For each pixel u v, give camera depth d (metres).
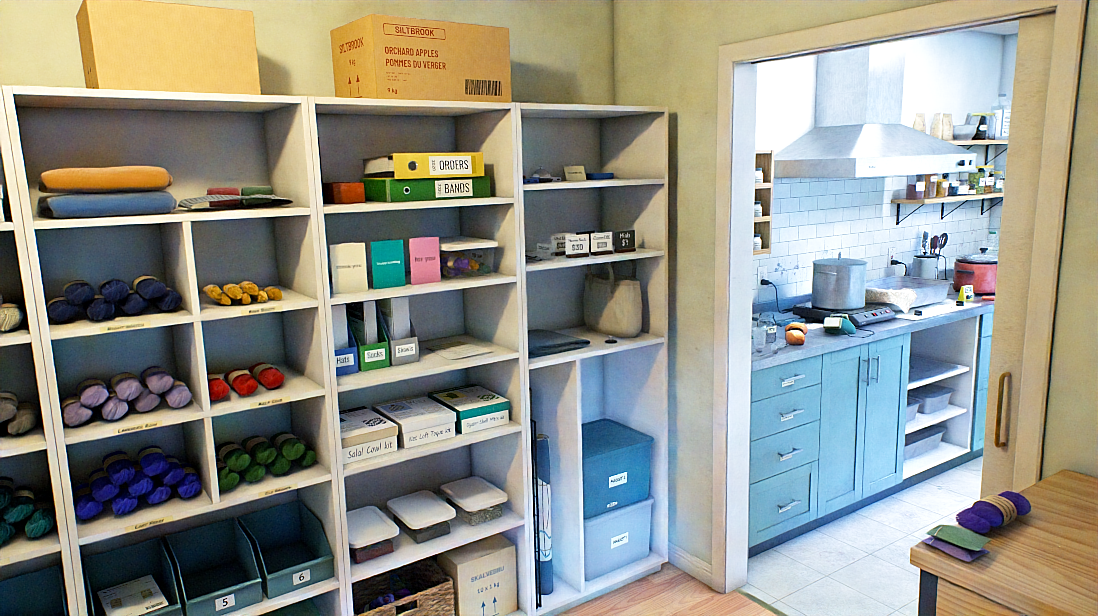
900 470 3.792
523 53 2.968
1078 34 1.839
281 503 2.637
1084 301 1.907
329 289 2.230
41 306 1.843
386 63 2.272
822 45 2.397
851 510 3.721
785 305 4.040
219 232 2.409
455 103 2.379
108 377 2.291
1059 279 1.945
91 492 2.099
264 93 2.453
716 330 2.900
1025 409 2.038
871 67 3.732
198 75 2.010
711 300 2.924
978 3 2.009
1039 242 1.961
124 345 2.303
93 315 1.945
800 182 3.999
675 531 3.261
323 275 2.214
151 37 1.941
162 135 2.287
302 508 2.580
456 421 2.636
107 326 1.924
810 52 2.541
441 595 2.628
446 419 2.560
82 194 1.902
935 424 4.318
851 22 2.302
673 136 2.986
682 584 3.130
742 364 2.935
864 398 3.537
